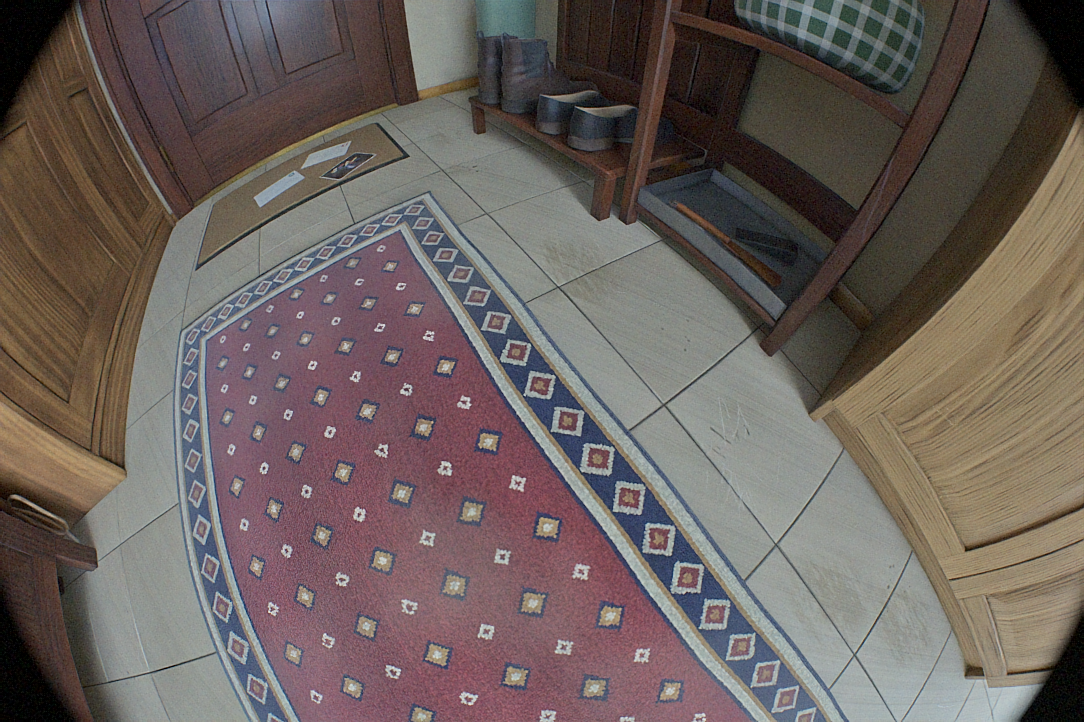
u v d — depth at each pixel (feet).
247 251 2.115
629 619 1.030
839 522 1.179
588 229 2.135
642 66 2.112
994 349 0.491
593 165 1.889
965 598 0.580
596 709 0.839
